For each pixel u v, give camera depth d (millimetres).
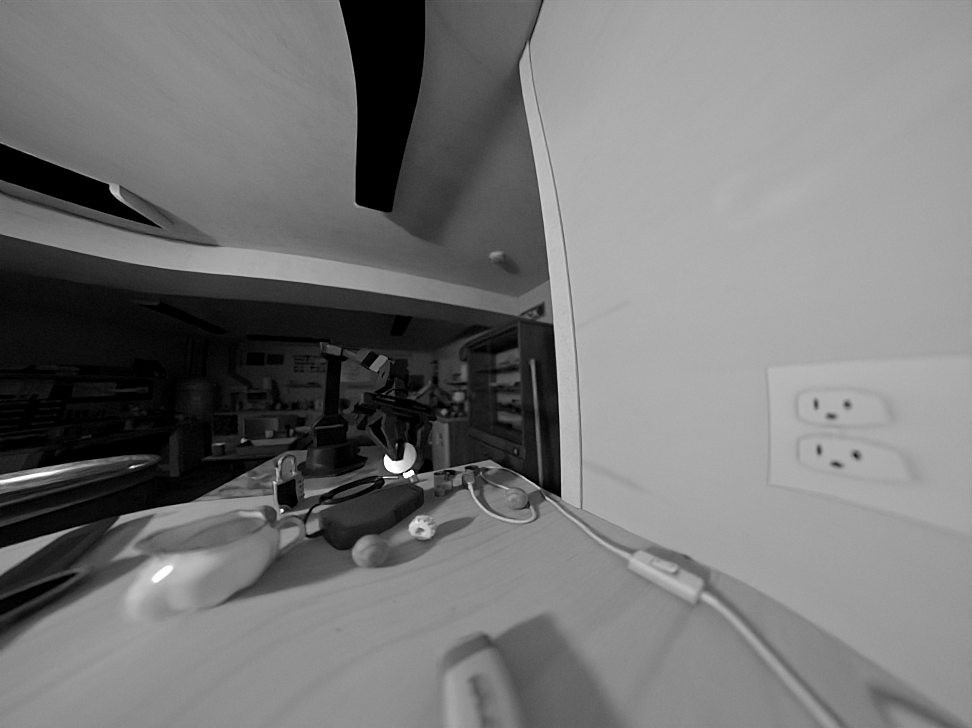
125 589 143
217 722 88
